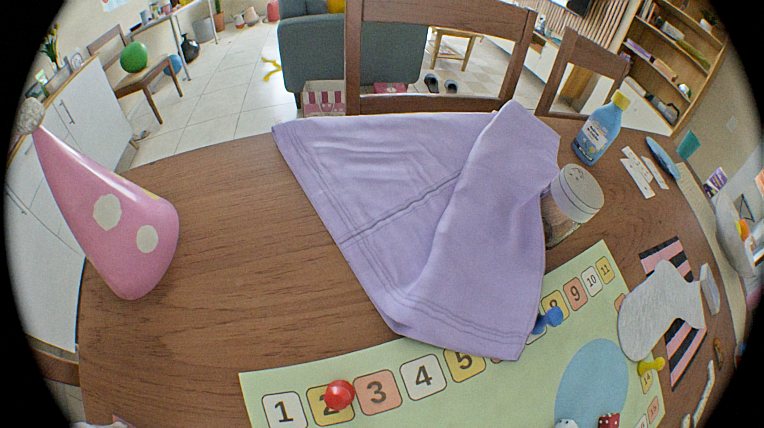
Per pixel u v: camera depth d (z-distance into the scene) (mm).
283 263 174
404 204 213
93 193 90
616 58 453
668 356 131
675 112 990
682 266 205
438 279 158
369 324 158
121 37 884
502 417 121
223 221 187
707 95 626
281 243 183
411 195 218
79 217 80
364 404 125
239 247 176
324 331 151
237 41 2326
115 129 902
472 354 147
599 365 138
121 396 81
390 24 1145
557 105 2068
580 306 171
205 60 2018
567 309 169
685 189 345
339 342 148
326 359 139
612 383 127
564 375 137
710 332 133
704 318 150
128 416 73
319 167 227
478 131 281
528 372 140
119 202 114
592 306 171
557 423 112
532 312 154
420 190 222
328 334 151
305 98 1140
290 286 166
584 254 202
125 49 857
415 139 258
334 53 1213
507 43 2340
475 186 208
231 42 2318
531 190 225
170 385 105
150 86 1560
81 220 82
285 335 146
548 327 160
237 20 2556
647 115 1133
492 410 125
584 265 195
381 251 187
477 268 180
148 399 91
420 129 268
